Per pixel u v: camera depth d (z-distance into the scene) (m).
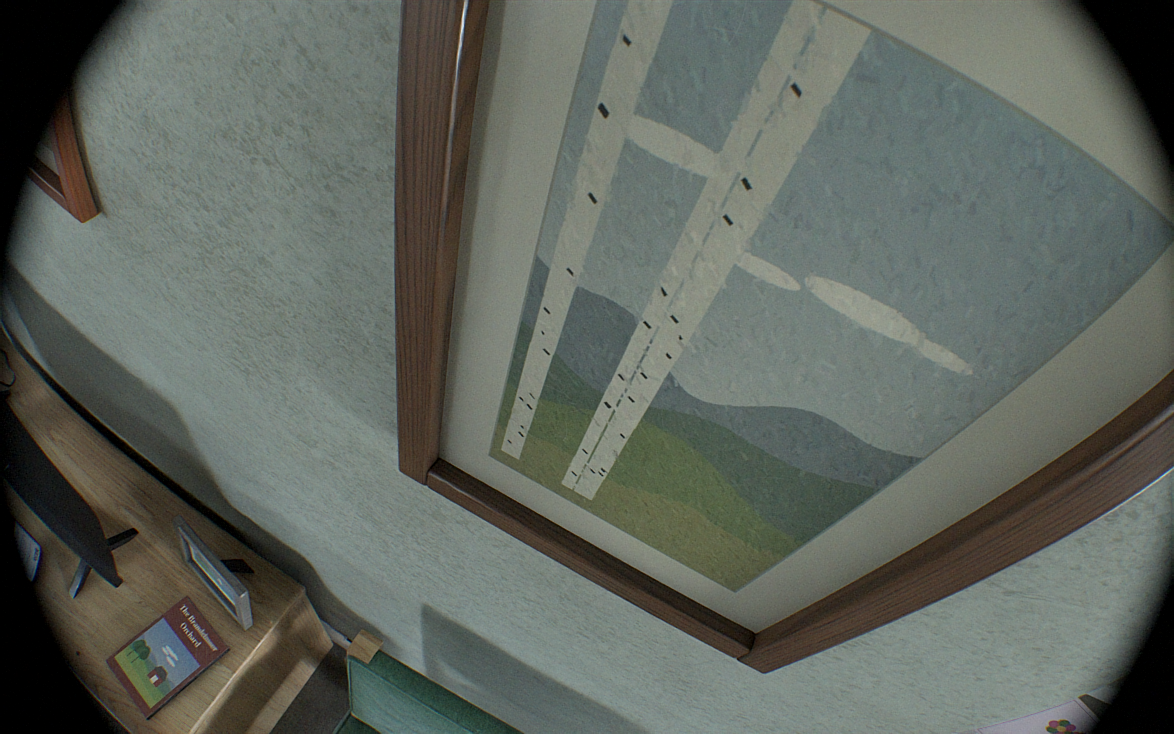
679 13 0.160
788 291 0.207
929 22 0.134
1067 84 0.127
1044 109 0.134
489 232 0.249
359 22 0.211
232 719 0.946
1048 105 0.133
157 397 0.693
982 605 0.286
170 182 0.345
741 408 0.256
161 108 0.298
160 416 0.751
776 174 0.180
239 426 0.602
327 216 0.299
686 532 0.343
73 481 0.941
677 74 0.172
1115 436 0.175
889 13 0.137
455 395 0.350
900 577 0.266
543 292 0.260
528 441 0.350
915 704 0.389
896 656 0.354
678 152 0.189
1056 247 0.155
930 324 0.191
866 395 0.222
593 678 0.656
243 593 0.816
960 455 0.221
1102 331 0.164
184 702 0.791
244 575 0.957
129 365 0.664
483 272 0.267
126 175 0.365
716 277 0.216
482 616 0.671
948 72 0.140
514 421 0.342
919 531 0.259
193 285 0.427
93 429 1.020
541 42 0.183
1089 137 0.132
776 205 0.187
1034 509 0.203
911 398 0.214
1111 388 0.174
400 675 0.664
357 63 0.225
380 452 0.474
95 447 1.000
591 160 0.205
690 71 0.170
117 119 0.325
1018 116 0.139
